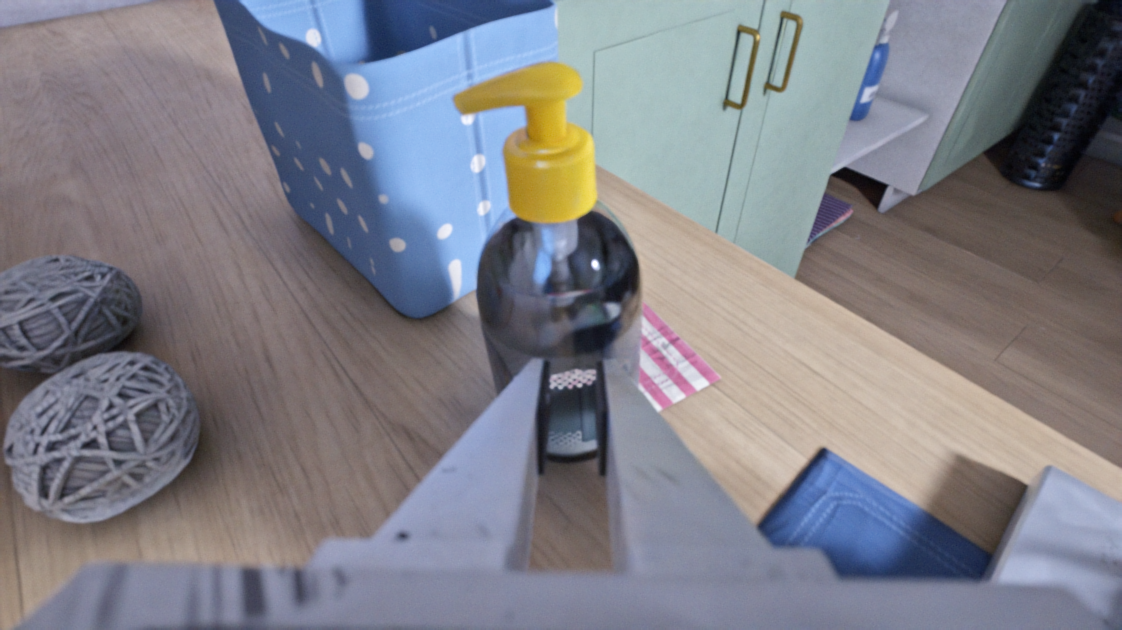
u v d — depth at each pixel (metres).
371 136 0.244
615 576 0.064
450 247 0.308
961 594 0.062
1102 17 1.630
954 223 1.689
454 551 0.082
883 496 0.241
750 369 0.295
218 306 0.333
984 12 1.330
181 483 0.250
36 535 0.233
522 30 0.270
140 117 0.521
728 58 0.754
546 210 0.178
